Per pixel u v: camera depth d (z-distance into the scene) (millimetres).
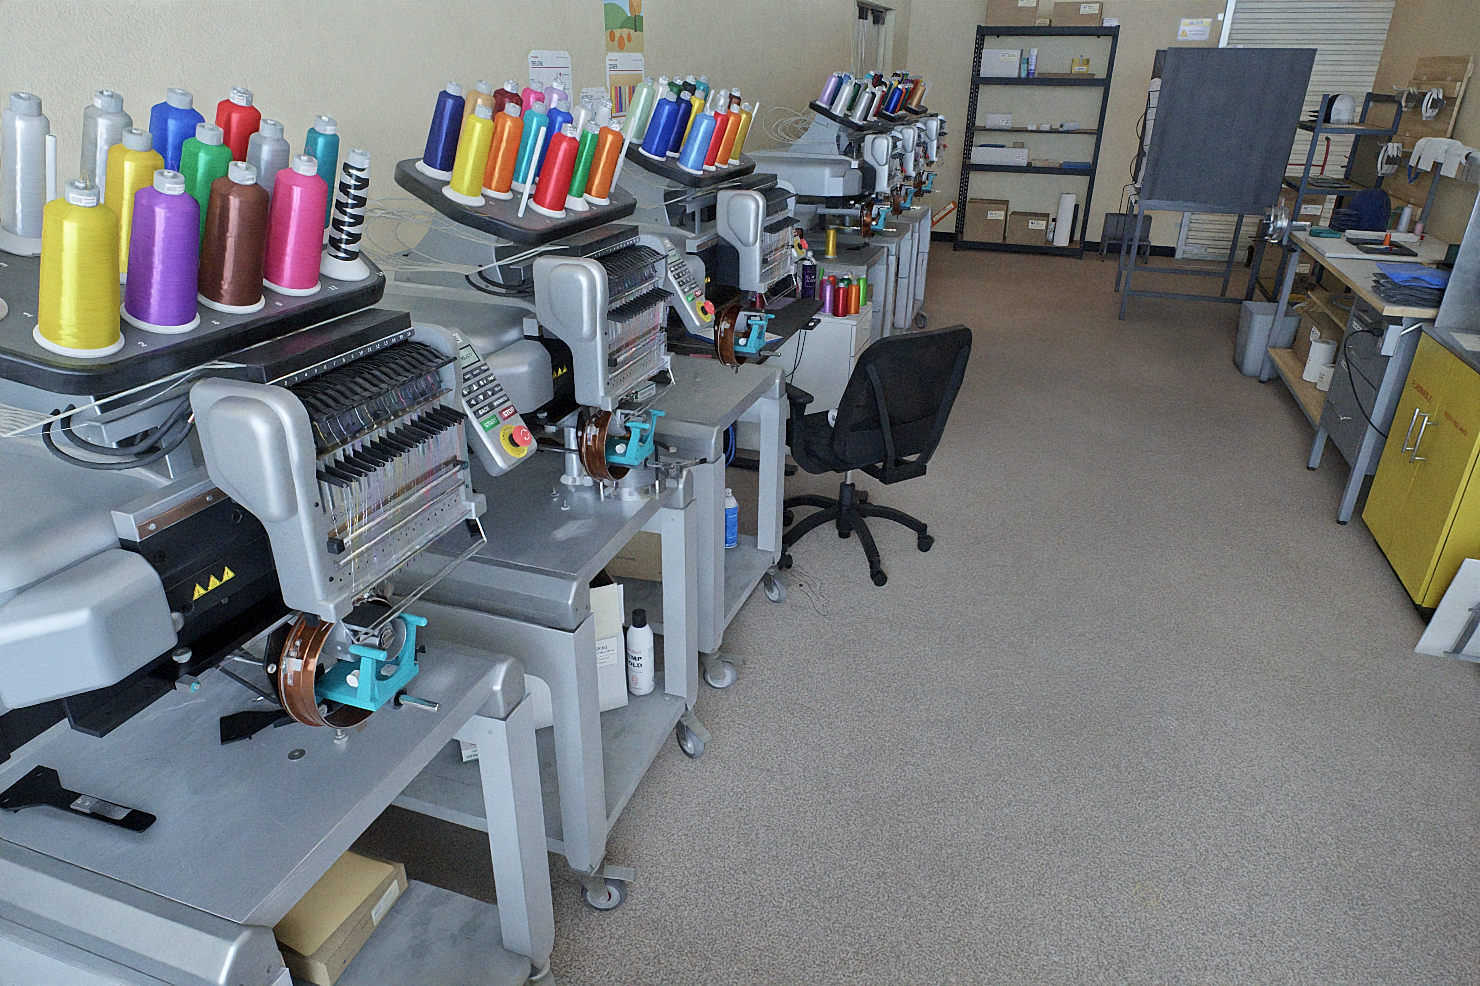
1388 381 3504
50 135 819
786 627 3035
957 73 9015
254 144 1035
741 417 3008
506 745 1473
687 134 2332
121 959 1022
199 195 980
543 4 2941
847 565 3415
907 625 3054
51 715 892
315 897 1679
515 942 1673
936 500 3932
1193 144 6169
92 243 780
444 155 1519
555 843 1930
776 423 2884
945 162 9368
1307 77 5826
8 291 862
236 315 971
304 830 1124
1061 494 4001
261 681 1391
